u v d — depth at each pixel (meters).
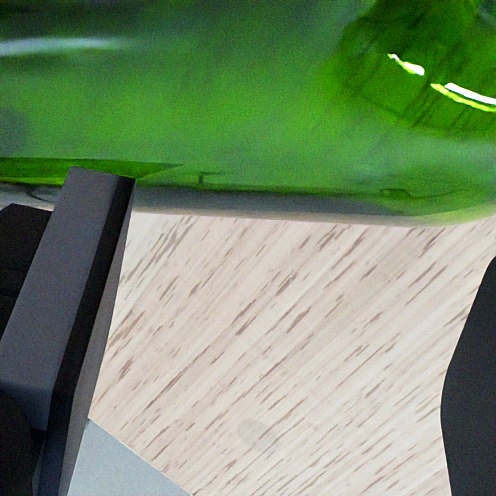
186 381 0.336
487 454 0.102
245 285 0.299
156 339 0.331
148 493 1.077
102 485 1.061
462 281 0.264
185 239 0.299
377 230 0.267
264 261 0.291
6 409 0.076
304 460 0.333
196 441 0.352
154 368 0.340
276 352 0.310
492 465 0.100
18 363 0.082
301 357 0.306
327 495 0.338
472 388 0.111
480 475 0.103
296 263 0.286
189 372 0.333
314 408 0.317
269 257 0.289
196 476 0.364
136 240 0.308
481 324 0.113
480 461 0.104
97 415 0.369
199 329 0.319
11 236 0.103
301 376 0.311
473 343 0.114
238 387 0.327
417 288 0.272
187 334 0.323
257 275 0.295
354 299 0.284
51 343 0.085
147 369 0.342
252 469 0.348
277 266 0.289
